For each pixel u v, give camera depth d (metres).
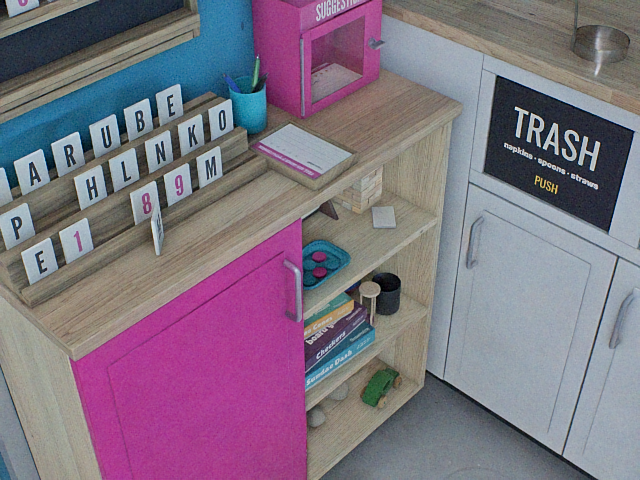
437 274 2.061
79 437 1.396
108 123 1.371
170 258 1.358
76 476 1.533
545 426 2.038
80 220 1.300
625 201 1.589
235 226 1.417
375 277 2.040
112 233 1.365
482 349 2.068
